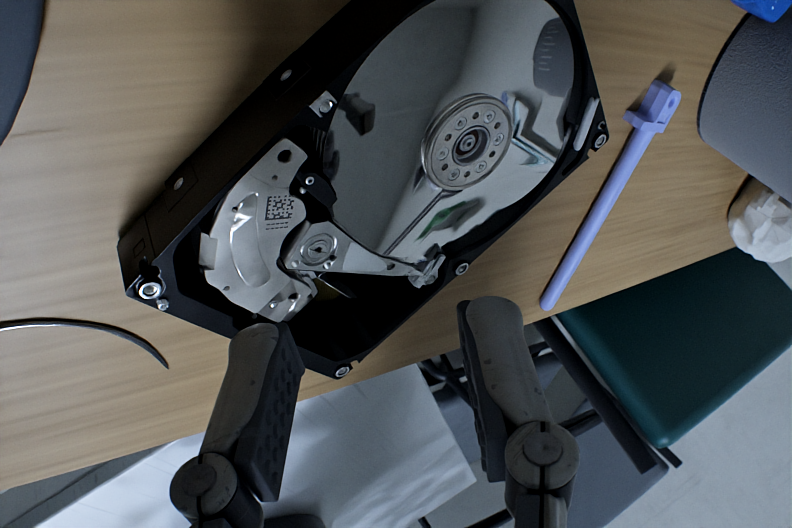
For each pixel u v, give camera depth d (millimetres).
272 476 90
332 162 135
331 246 154
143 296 127
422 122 141
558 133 176
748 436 958
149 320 165
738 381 555
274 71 131
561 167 188
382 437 505
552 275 298
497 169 172
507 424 85
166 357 180
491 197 181
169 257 125
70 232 129
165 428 207
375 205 154
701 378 543
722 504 1032
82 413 175
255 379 96
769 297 670
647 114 227
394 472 593
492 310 103
